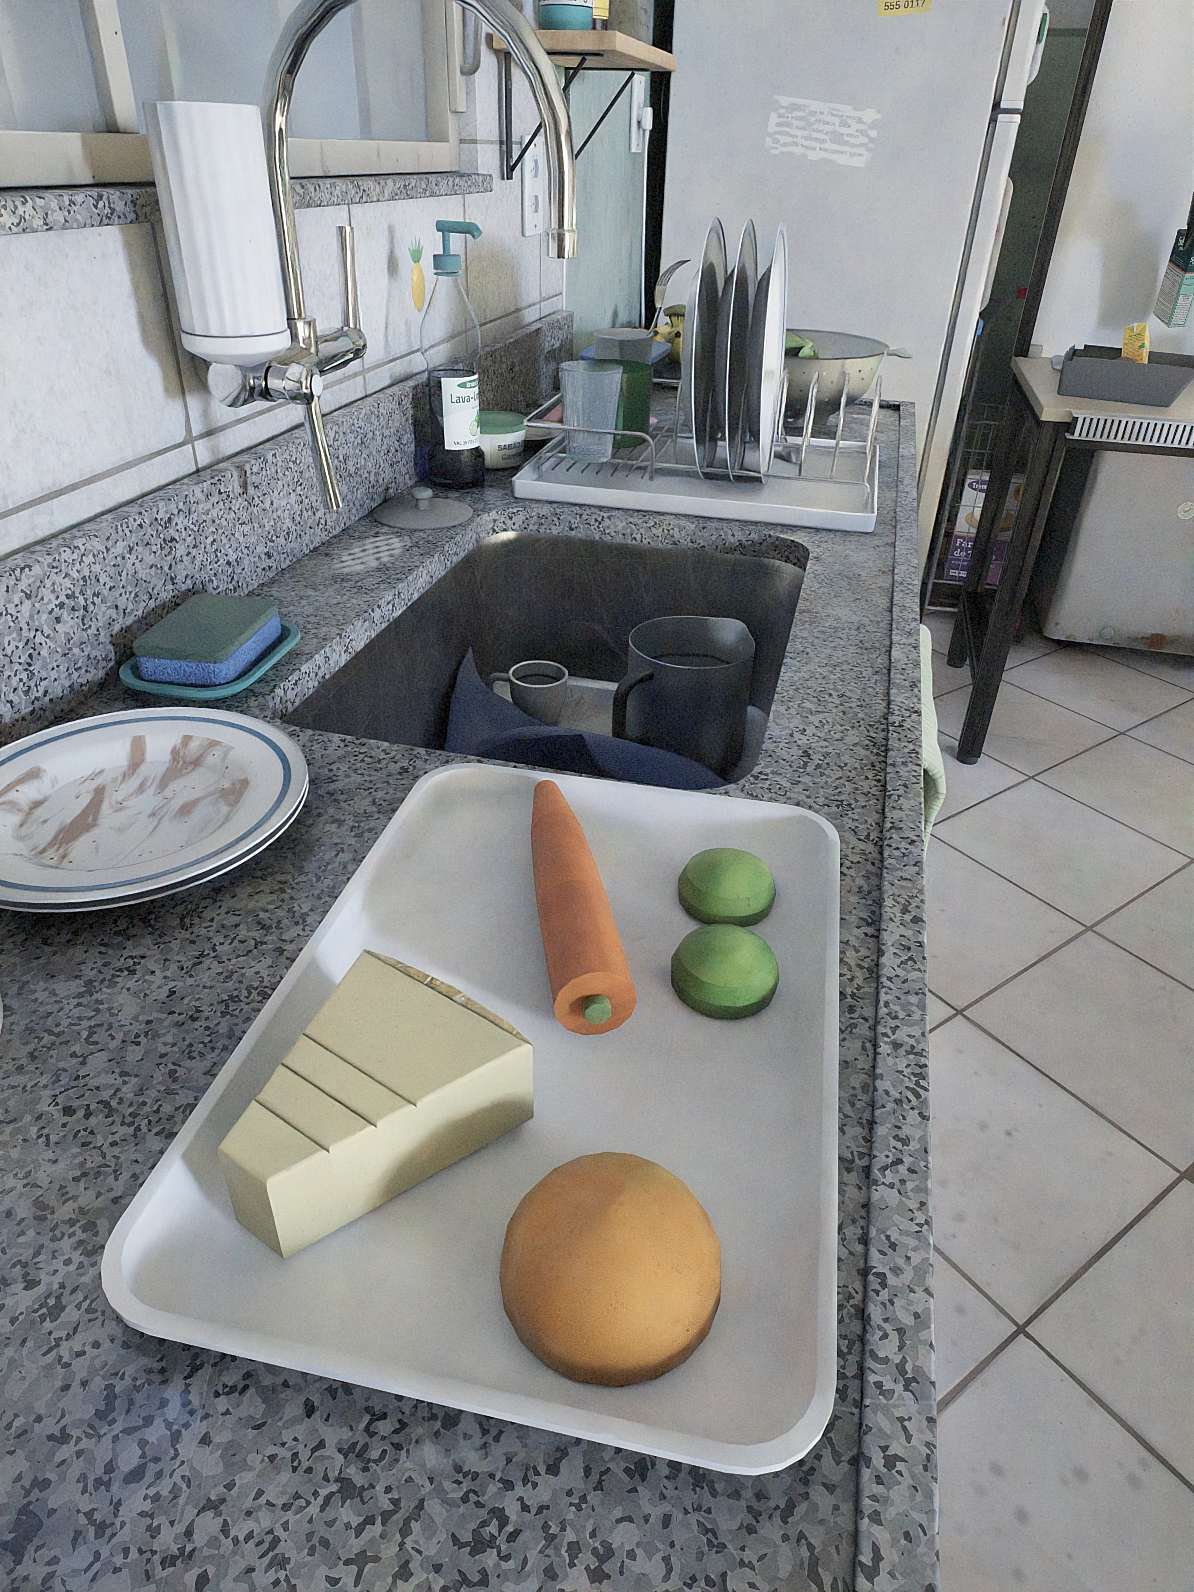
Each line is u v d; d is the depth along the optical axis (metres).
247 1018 0.434
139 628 0.710
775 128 1.881
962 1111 1.505
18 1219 0.351
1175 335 2.341
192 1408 0.301
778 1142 0.385
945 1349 1.205
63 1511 0.278
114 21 0.691
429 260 1.130
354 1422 0.299
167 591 0.734
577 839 0.499
